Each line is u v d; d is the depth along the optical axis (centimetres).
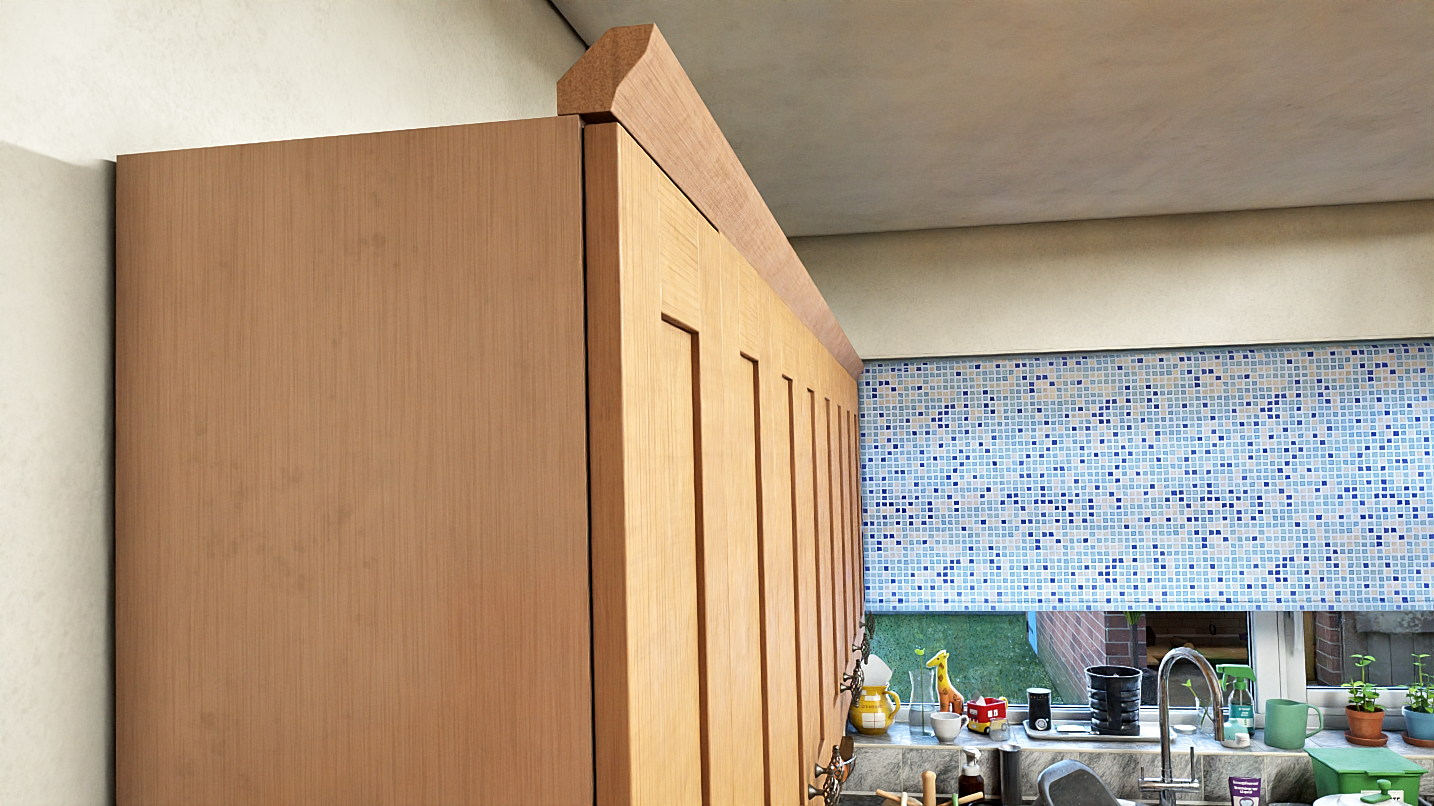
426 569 56.5
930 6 143.6
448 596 56.2
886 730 298.6
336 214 58.3
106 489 60.5
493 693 55.5
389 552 56.9
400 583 56.7
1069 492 286.7
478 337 56.5
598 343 55.7
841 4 142.3
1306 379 277.0
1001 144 210.7
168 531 59.4
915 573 293.2
